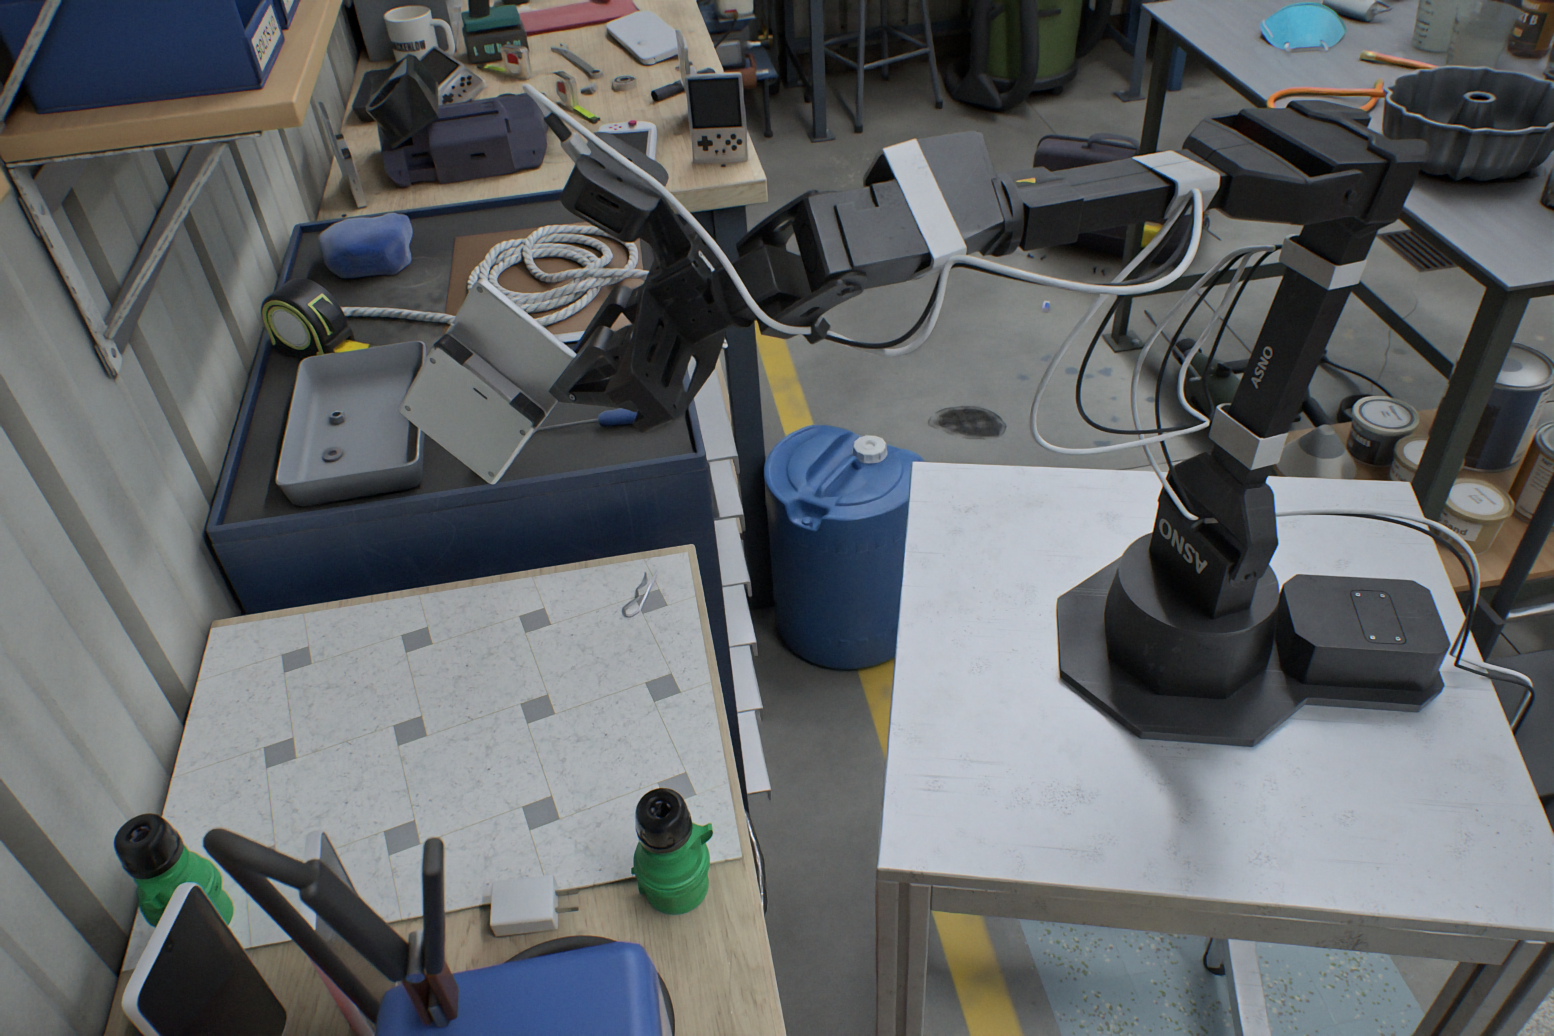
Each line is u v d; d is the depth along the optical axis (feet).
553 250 4.680
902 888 2.895
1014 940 5.782
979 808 2.923
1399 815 2.837
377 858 2.867
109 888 2.729
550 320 4.292
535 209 5.061
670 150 5.911
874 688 7.045
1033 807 2.916
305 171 5.543
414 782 3.033
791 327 2.172
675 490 3.705
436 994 1.663
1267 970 5.586
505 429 2.529
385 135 5.645
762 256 2.135
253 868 1.425
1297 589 3.175
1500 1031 2.895
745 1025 2.511
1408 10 7.657
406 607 3.523
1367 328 9.598
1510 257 5.288
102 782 2.790
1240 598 2.967
